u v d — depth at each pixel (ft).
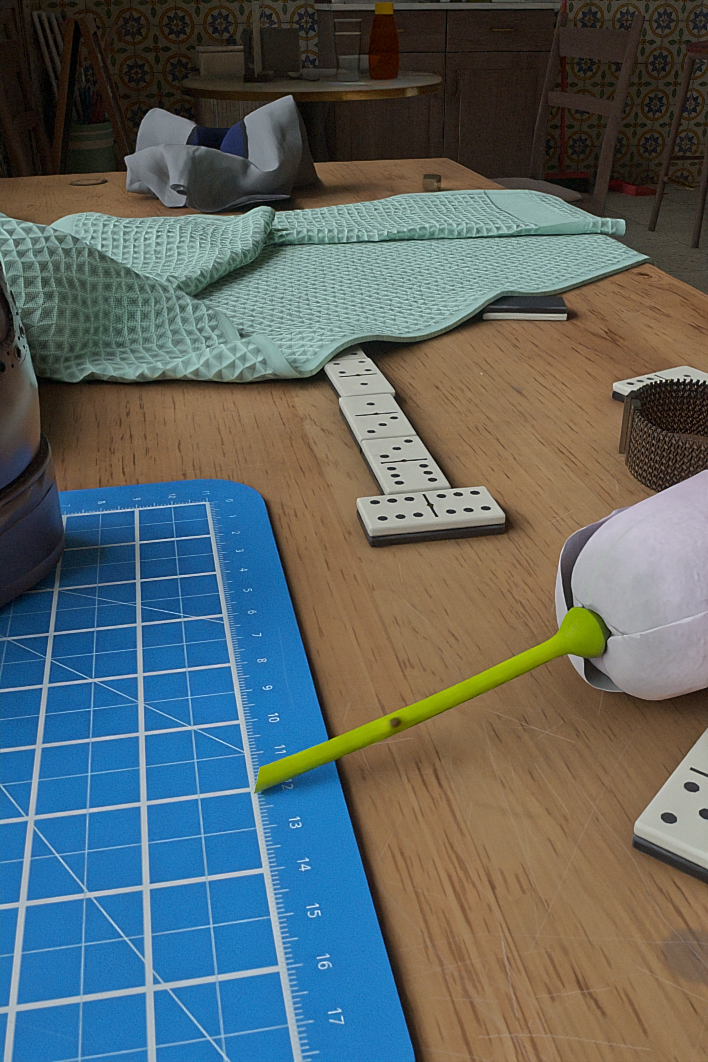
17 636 0.962
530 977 0.633
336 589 1.049
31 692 0.885
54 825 0.742
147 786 0.779
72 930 0.658
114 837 0.732
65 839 0.730
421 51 14.389
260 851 0.719
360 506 1.160
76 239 1.607
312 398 1.533
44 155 7.924
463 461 1.326
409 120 14.799
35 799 0.767
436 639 0.967
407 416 1.466
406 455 1.280
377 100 14.583
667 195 16.480
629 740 0.834
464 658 0.939
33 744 0.823
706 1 16.153
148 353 1.654
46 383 1.607
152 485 1.252
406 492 1.197
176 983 0.622
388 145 14.912
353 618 1.001
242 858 0.713
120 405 1.517
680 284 2.107
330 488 1.259
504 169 15.399
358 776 0.800
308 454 1.350
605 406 1.495
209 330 1.716
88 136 13.099
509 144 15.235
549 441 1.382
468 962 0.644
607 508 1.204
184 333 1.699
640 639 0.782
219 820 0.747
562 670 0.921
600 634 0.810
